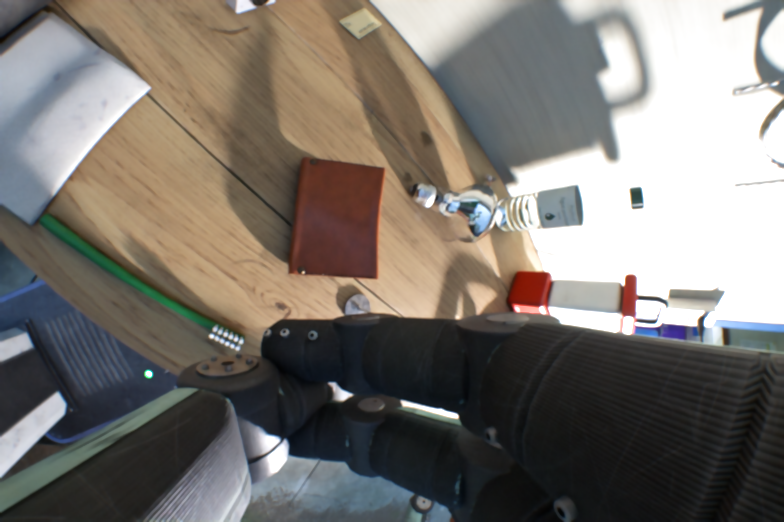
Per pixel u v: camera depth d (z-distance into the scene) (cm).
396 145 26.3
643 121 19.9
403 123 27.0
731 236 19.0
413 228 27.6
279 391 5.4
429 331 5.0
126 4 9.0
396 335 5.3
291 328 6.5
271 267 18.6
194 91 14.1
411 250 27.4
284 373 6.0
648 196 26.5
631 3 11.5
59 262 8.8
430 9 23.9
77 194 9.5
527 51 22.7
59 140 7.8
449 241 31.2
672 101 15.7
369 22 23.9
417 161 28.2
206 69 14.4
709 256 23.8
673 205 24.2
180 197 14.3
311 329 6.4
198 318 14.5
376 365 5.2
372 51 24.4
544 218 30.7
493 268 38.2
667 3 9.2
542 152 33.9
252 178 17.5
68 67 7.3
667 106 16.5
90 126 9.2
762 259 16.0
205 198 15.4
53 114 7.2
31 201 7.1
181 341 14.1
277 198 18.8
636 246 34.4
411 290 27.3
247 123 17.0
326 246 18.8
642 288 40.1
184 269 14.5
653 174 23.7
